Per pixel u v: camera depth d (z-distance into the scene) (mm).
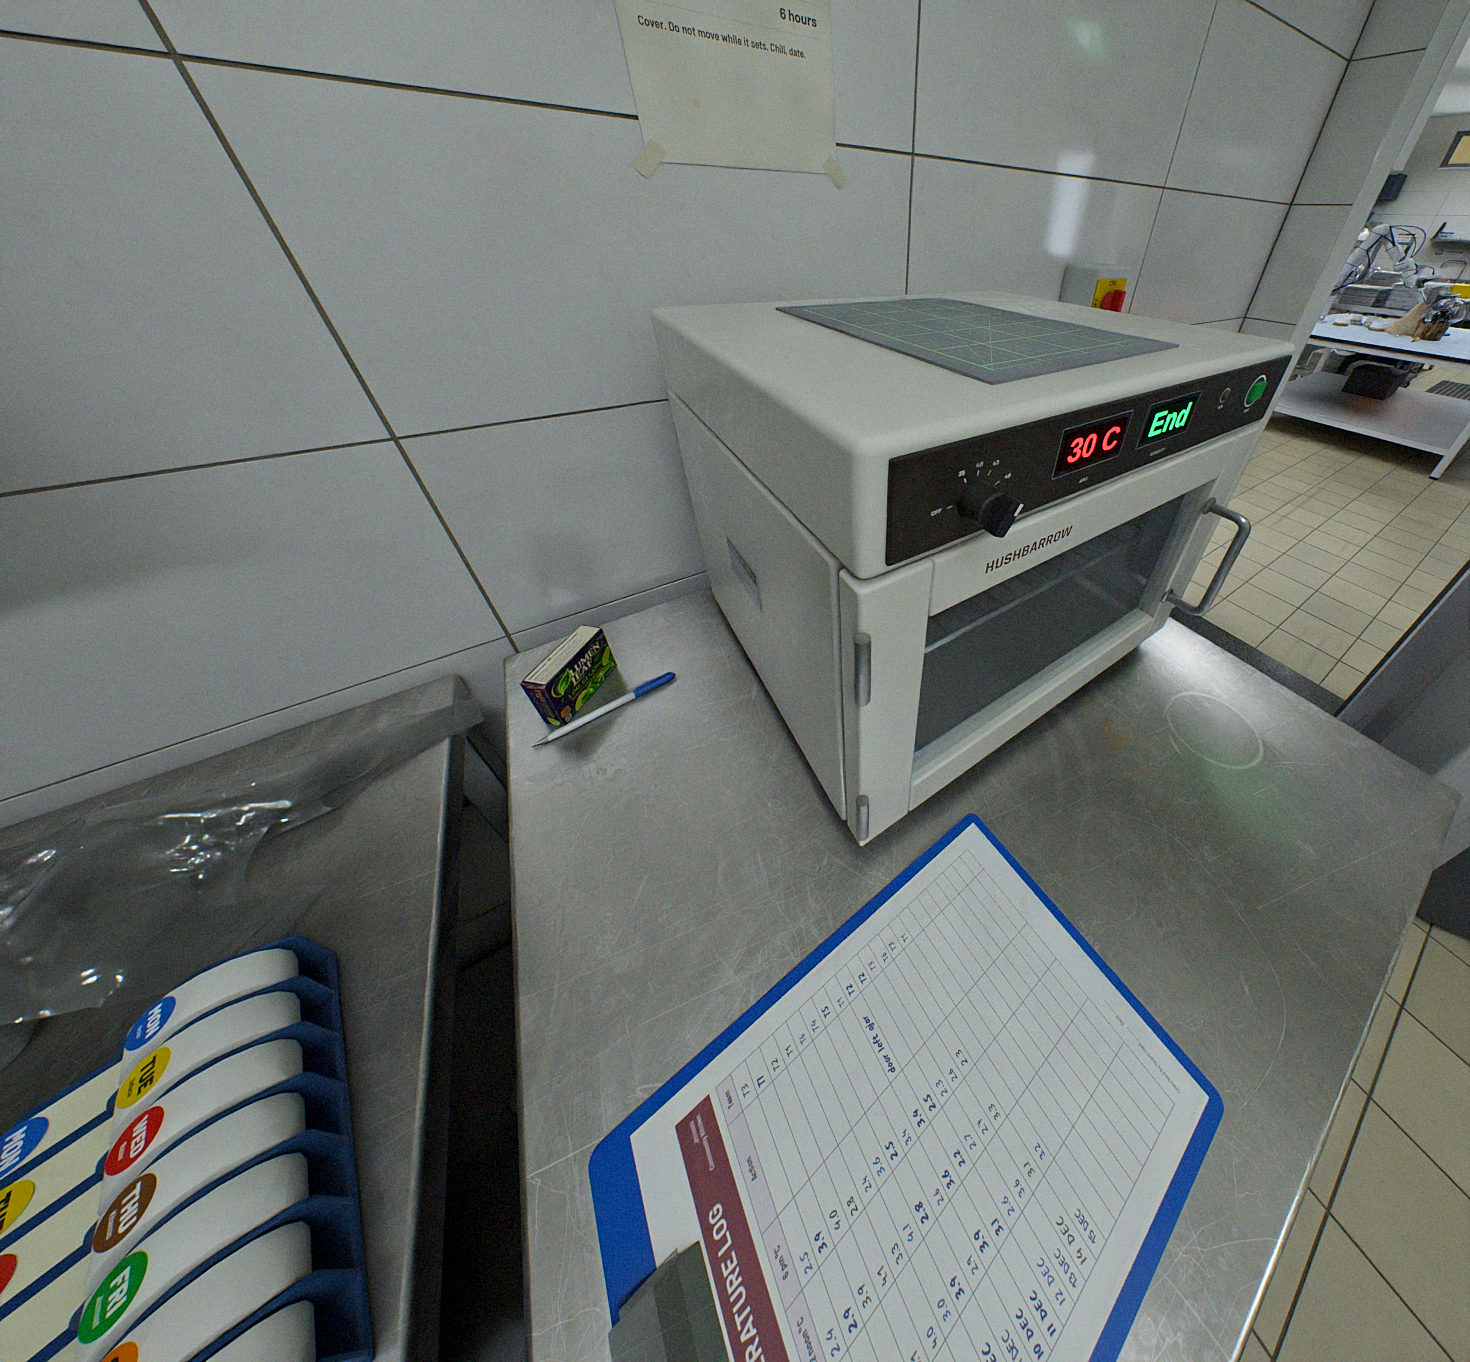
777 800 467
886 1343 241
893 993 351
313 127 364
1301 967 375
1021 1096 311
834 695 342
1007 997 351
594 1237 265
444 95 393
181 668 462
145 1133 258
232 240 367
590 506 607
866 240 651
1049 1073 320
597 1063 319
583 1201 275
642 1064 319
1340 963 378
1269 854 442
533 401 522
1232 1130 305
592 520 617
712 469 452
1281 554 2344
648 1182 278
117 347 360
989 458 256
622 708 546
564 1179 280
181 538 423
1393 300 4291
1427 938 1070
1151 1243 268
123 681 444
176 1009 297
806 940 377
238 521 438
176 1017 295
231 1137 261
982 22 605
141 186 336
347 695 551
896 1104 307
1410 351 3063
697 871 414
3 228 315
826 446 232
